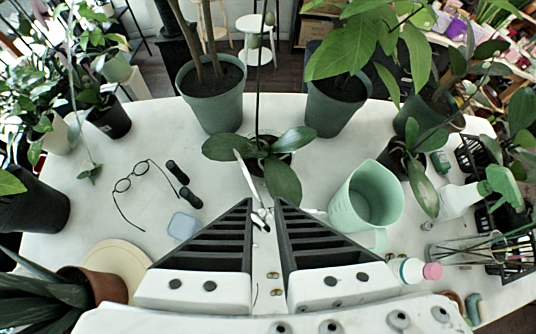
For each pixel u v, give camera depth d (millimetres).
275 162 371
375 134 552
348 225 373
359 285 55
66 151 490
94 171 470
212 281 57
